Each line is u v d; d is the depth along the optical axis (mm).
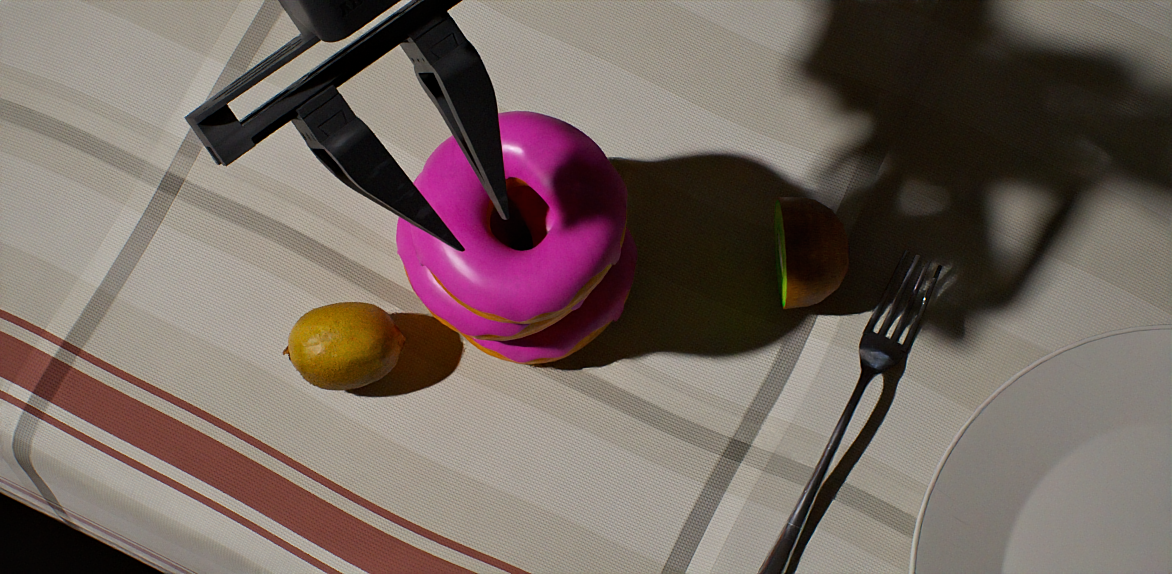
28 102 1582
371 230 1563
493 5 1598
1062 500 1515
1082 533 1511
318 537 1512
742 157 1574
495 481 1525
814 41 1593
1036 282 1556
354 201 1567
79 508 1607
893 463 1528
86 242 1560
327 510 1518
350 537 1513
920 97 1584
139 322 1548
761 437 1532
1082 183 1571
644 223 1564
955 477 1506
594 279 1445
